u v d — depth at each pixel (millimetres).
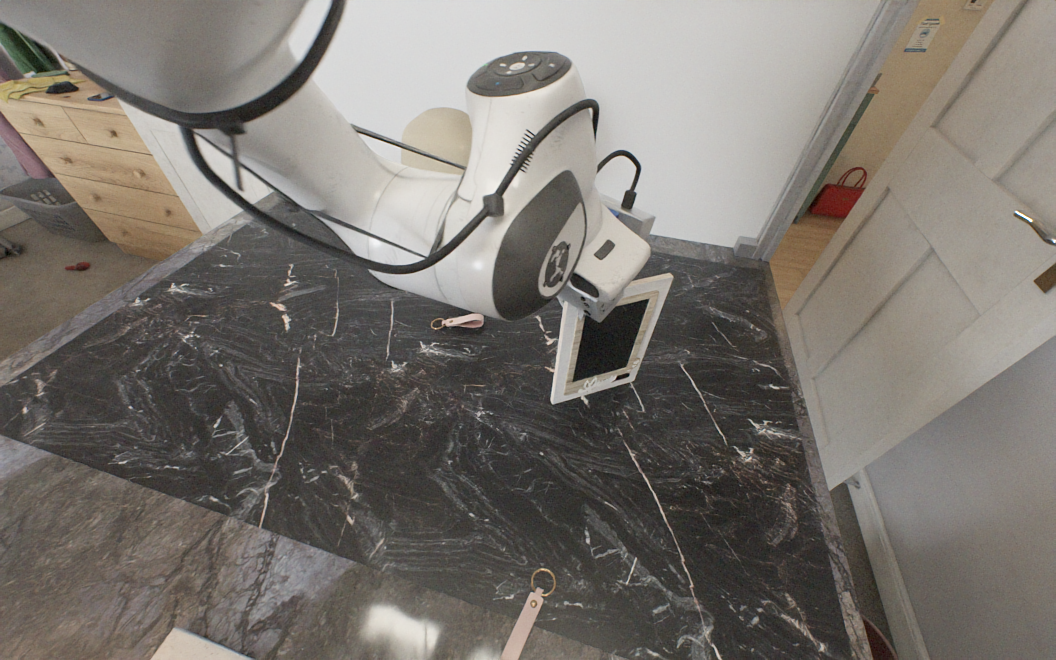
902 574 1157
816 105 751
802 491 555
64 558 480
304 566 479
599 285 339
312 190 232
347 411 631
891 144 2562
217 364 693
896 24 624
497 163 241
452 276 257
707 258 953
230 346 723
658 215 984
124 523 509
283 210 1069
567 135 256
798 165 814
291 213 1058
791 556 497
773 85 748
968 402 1078
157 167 1740
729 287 874
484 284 247
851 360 1285
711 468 577
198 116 127
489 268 241
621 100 835
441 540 501
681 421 631
